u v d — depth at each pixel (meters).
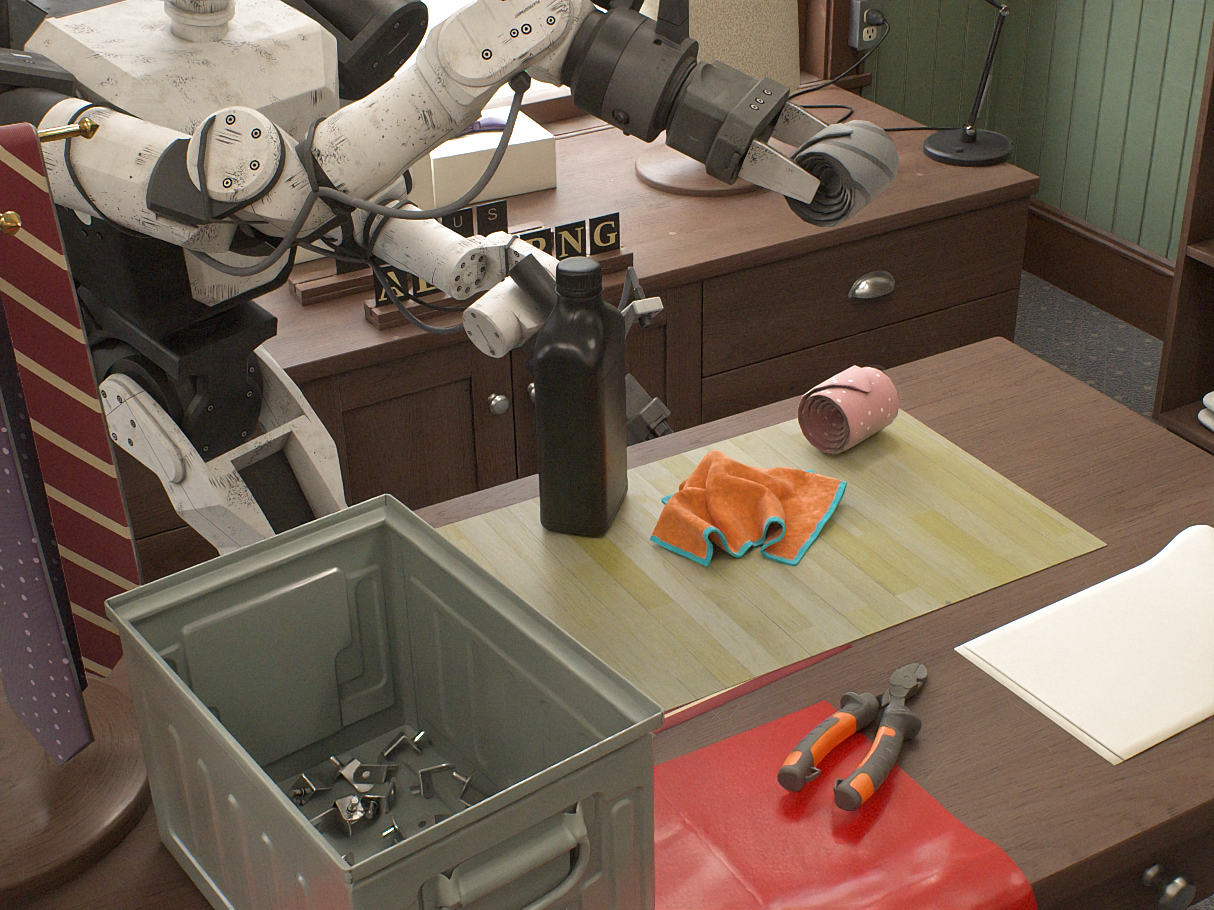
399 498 2.833
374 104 1.373
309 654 1.213
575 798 0.983
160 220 1.405
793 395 3.161
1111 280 3.820
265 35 1.615
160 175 1.383
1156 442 1.652
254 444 1.816
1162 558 1.470
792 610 1.423
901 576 1.462
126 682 1.359
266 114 1.600
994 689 1.328
